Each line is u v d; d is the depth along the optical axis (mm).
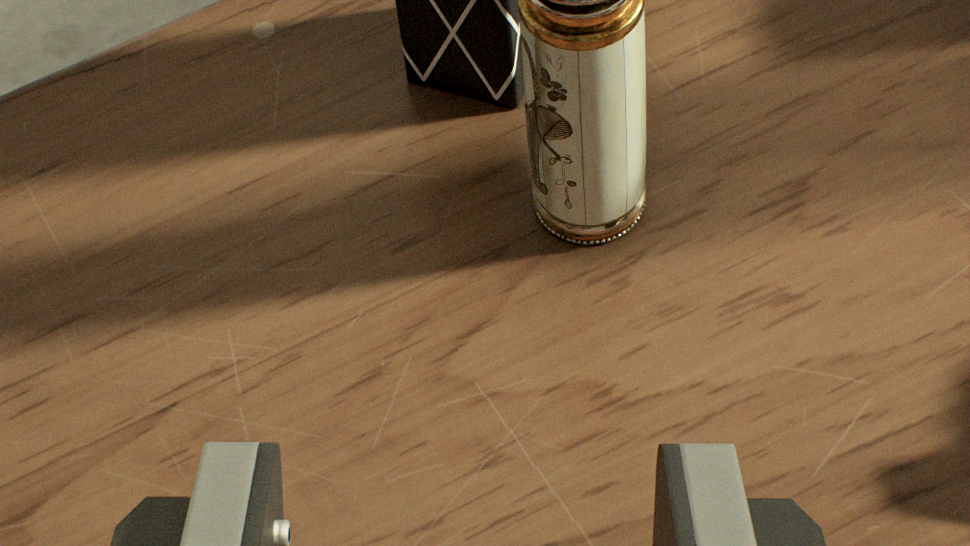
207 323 367
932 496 339
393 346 362
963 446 344
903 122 382
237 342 365
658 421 351
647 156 381
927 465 343
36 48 426
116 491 350
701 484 186
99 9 427
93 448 355
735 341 358
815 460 345
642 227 373
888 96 385
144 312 370
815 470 344
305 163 386
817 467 344
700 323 361
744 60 392
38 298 373
